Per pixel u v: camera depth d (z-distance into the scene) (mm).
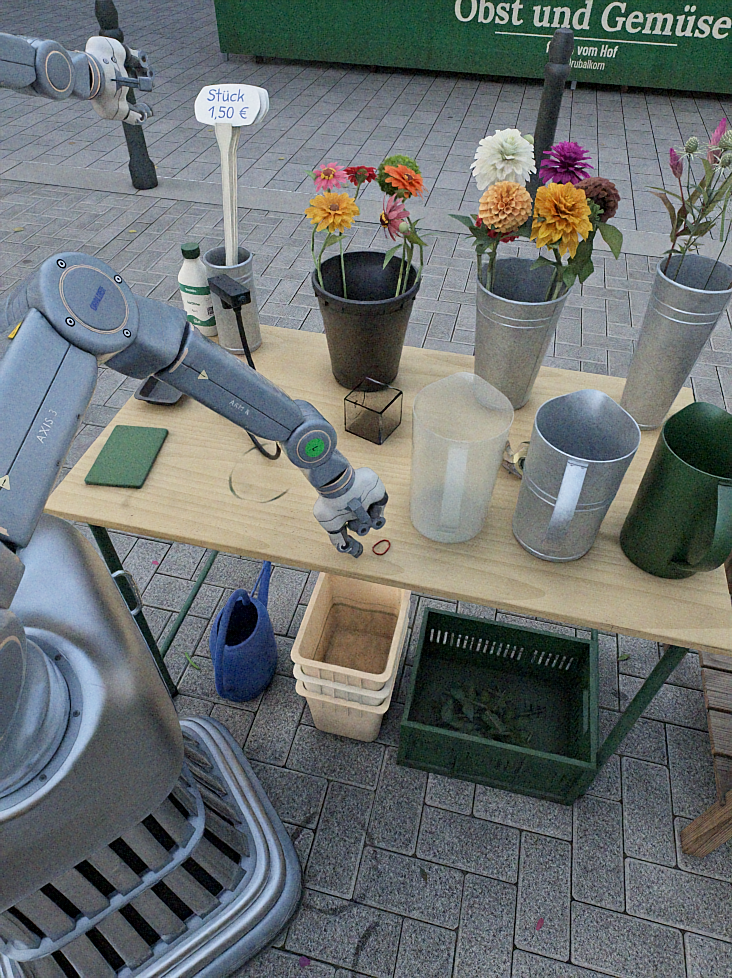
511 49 5333
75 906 887
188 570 1875
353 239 3410
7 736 462
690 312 1012
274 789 1451
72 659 609
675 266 1078
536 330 1091
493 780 1444
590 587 955
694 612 927
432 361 1357
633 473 1128
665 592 951
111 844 854
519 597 940
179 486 1087
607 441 940
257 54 5807
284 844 1248
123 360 634
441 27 5340
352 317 1126
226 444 1163
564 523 830
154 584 1839
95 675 609
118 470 1099
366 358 1202
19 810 548
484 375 1197
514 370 1157
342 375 1259
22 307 548
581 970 1228
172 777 743
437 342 2735
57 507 1049
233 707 1590
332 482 853
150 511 1047
